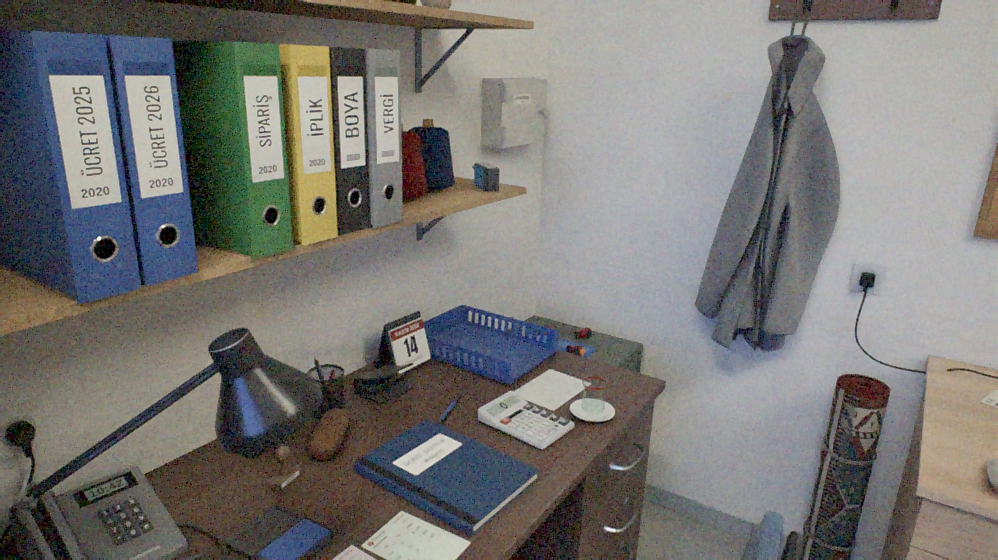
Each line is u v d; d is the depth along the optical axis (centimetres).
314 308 154.4
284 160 101.7
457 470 125.3
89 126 77.4
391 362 173.4
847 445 178.3
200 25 117.9
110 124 79.3
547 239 238.4
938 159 167.0
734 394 212.7
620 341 224.6
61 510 104.2
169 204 87.9
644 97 205.7
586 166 222.7
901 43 165.5
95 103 77.4
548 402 155.6
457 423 145.4
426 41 168.7
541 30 213.9
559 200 231.7
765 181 171.8
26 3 95.5
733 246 183.0
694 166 202.2
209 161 100.6
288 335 149.4
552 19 216.7
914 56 164.6
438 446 132.9
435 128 152.7
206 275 95.6
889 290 180.4
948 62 161.1
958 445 133.9
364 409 149.9
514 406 149.7
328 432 133.0
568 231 232.7
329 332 160.1
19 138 78.9
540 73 218.6
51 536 76.8
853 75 173.0
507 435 141.3
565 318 242.3
